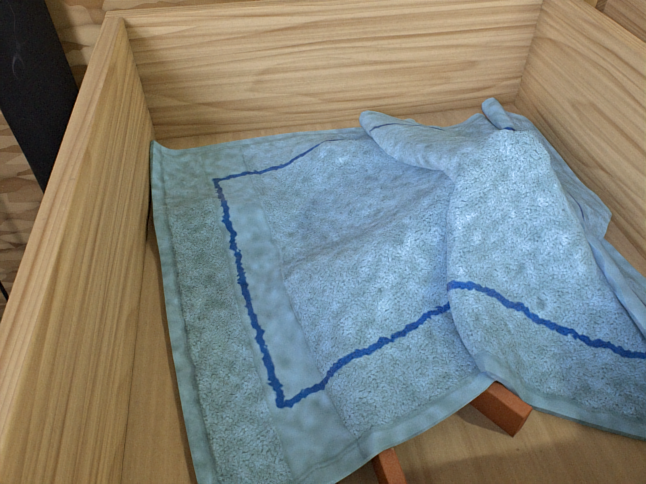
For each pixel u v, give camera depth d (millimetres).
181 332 336
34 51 594
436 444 286
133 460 281
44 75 615
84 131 298
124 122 381
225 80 473
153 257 390
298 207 423
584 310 319
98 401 256
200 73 465
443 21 469
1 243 861
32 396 189
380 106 520
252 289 361
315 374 306
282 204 424
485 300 306
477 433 290
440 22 469
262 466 273
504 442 286
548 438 288
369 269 316
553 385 305
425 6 457
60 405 212
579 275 317
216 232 397
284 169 456
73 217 254
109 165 328
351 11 449
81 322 247
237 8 431
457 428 292
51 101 638
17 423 177
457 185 302
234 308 349
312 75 484
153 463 280
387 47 478
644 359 317
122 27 414
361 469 276
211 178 452
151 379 316
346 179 424
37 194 805
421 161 357
